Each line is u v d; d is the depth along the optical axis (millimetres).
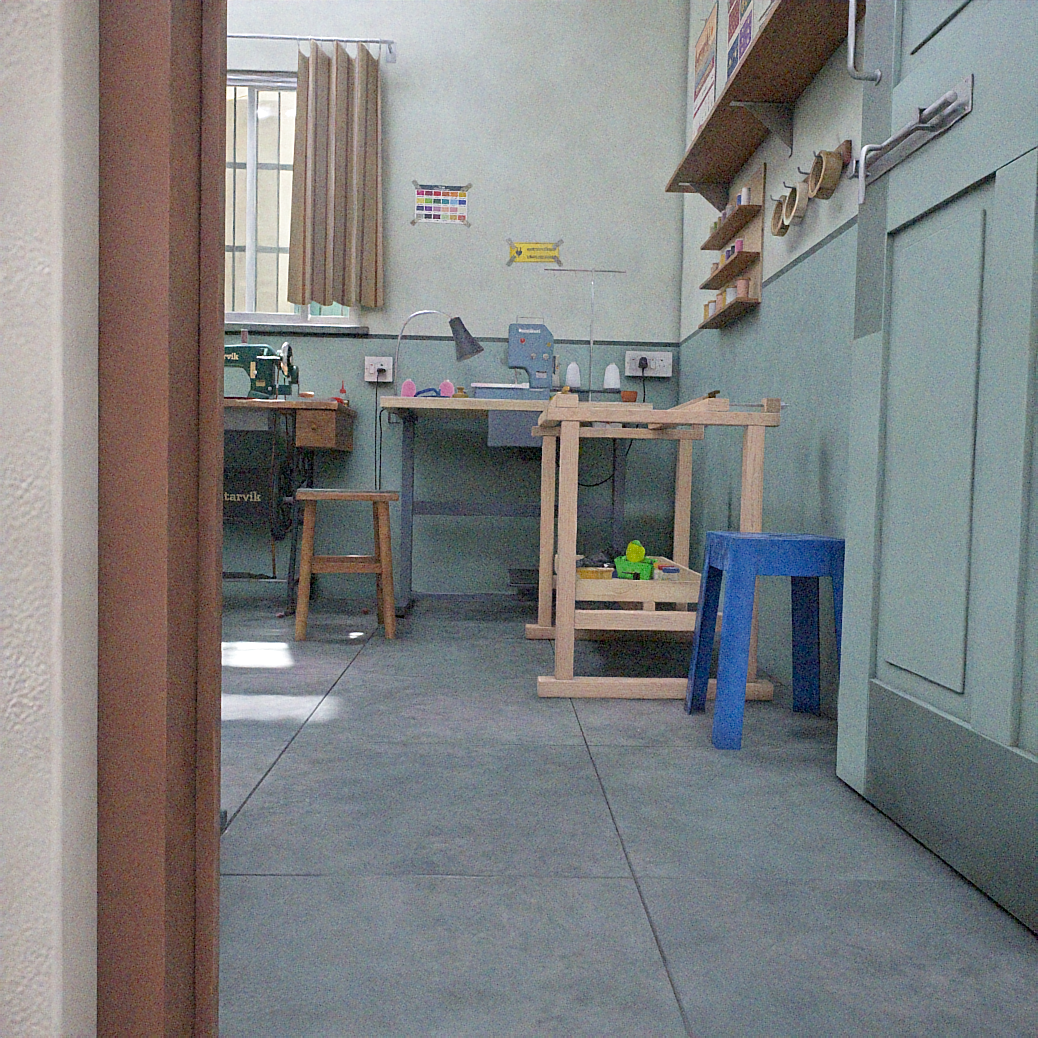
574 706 1980
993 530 1089
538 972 908
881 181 1400
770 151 2459
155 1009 525
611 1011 844
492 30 3539
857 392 1470
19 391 463
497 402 3087
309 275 3500
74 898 493
